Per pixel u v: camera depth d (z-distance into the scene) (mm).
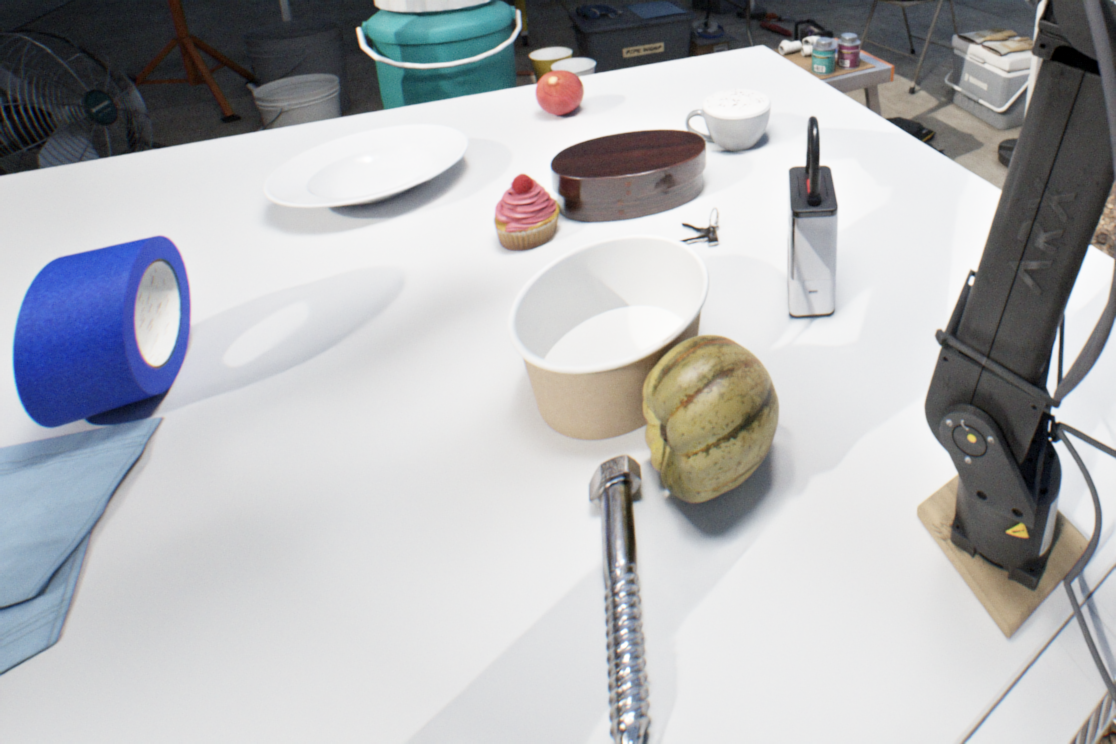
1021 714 309
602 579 356
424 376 484
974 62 2653
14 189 706
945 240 681
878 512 398
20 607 331
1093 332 288
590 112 966
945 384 343
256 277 583
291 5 3964
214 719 294
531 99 1005
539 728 295
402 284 582
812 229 535
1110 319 225
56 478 394
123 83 1903
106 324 412
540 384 428
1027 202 304
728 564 366
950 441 338
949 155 2332
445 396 468
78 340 404
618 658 308
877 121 975
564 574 357
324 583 349
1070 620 348
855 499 405
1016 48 2554
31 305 403
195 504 387
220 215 674
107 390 415
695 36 3327
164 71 2828
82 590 341
